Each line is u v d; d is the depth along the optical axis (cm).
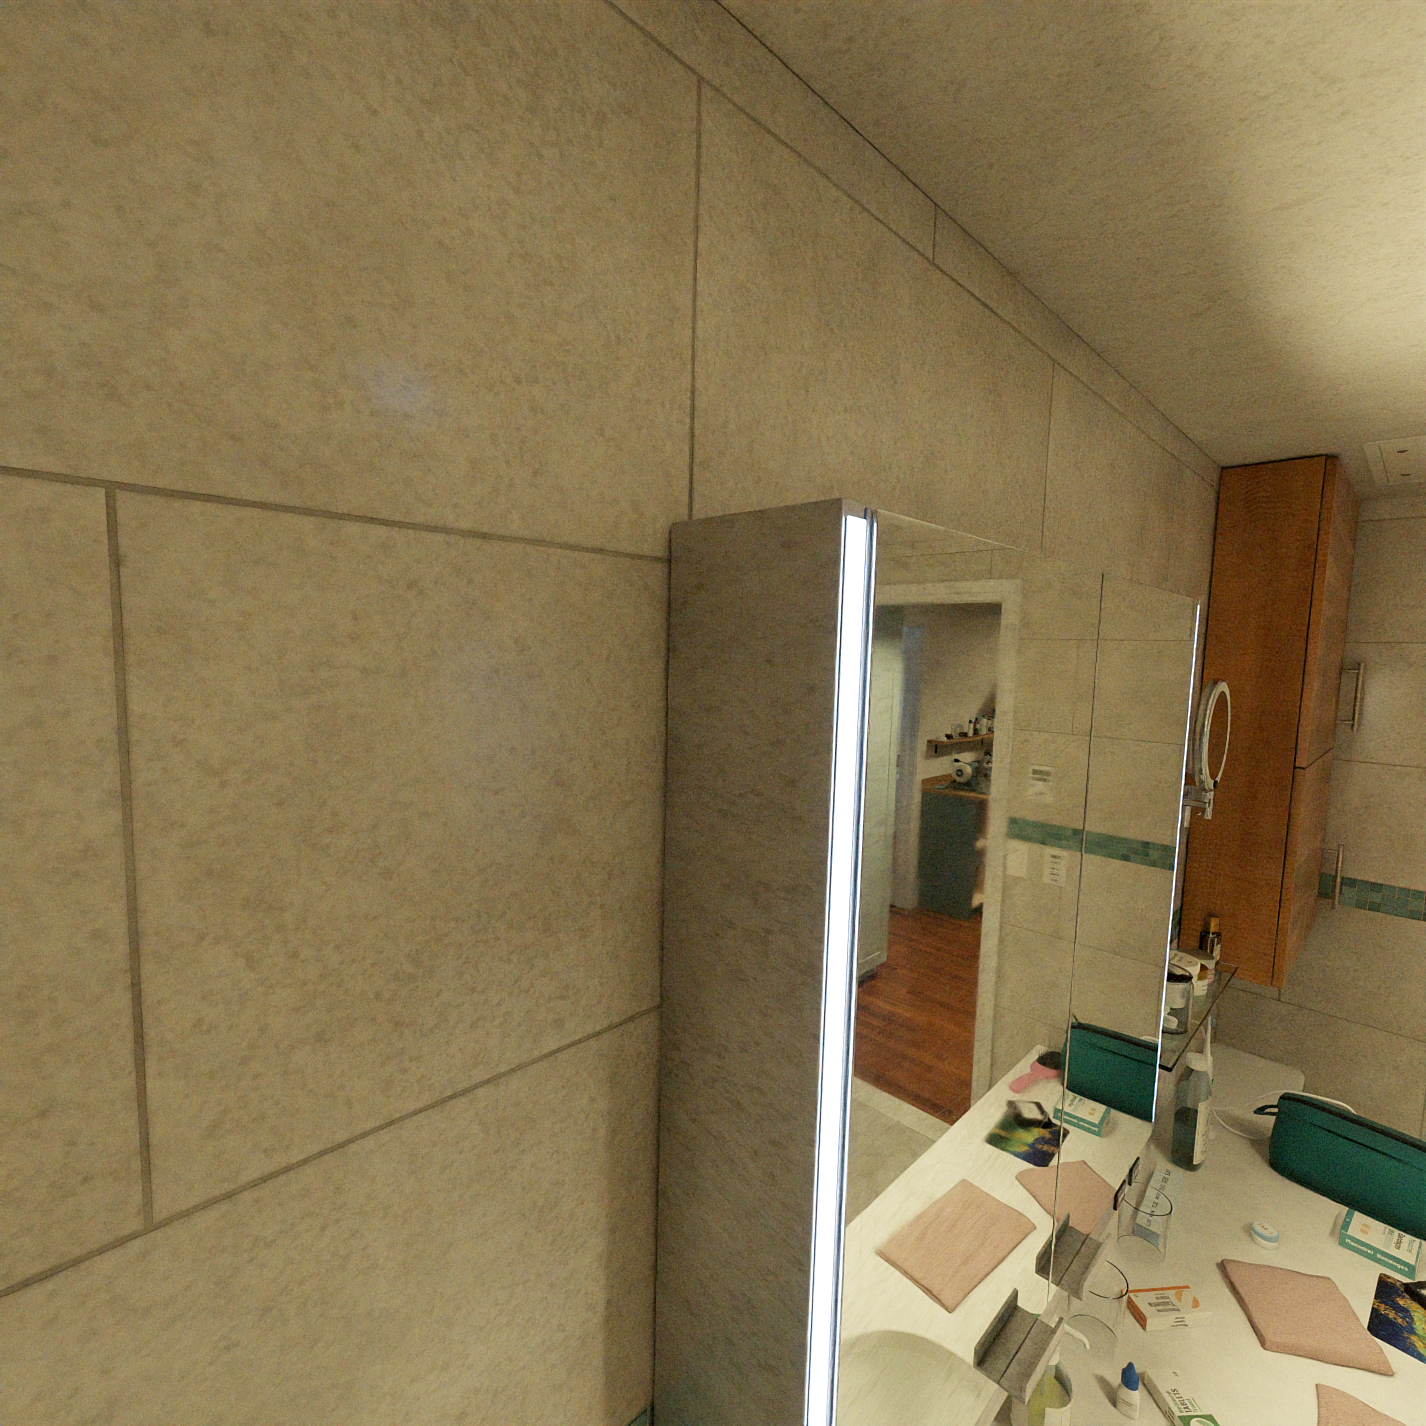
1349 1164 131.5
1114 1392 97.9
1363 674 180.3
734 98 48.2
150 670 28.8
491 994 41.0
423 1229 39.2
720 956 45.6
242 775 31.4
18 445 25.7
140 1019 29.7
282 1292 34.4
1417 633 177.7
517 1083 42.7
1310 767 153.5
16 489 25.7
